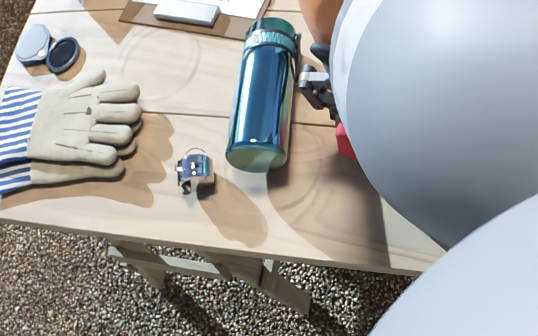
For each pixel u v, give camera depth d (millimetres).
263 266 1148
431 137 194
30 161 654
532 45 179
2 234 1337
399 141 200
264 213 701
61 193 666
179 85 727
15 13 1508
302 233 702
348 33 230
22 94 658
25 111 653
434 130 193
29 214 651
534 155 186
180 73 731
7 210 646
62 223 657
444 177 199
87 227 662
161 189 689
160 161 698
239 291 1413
